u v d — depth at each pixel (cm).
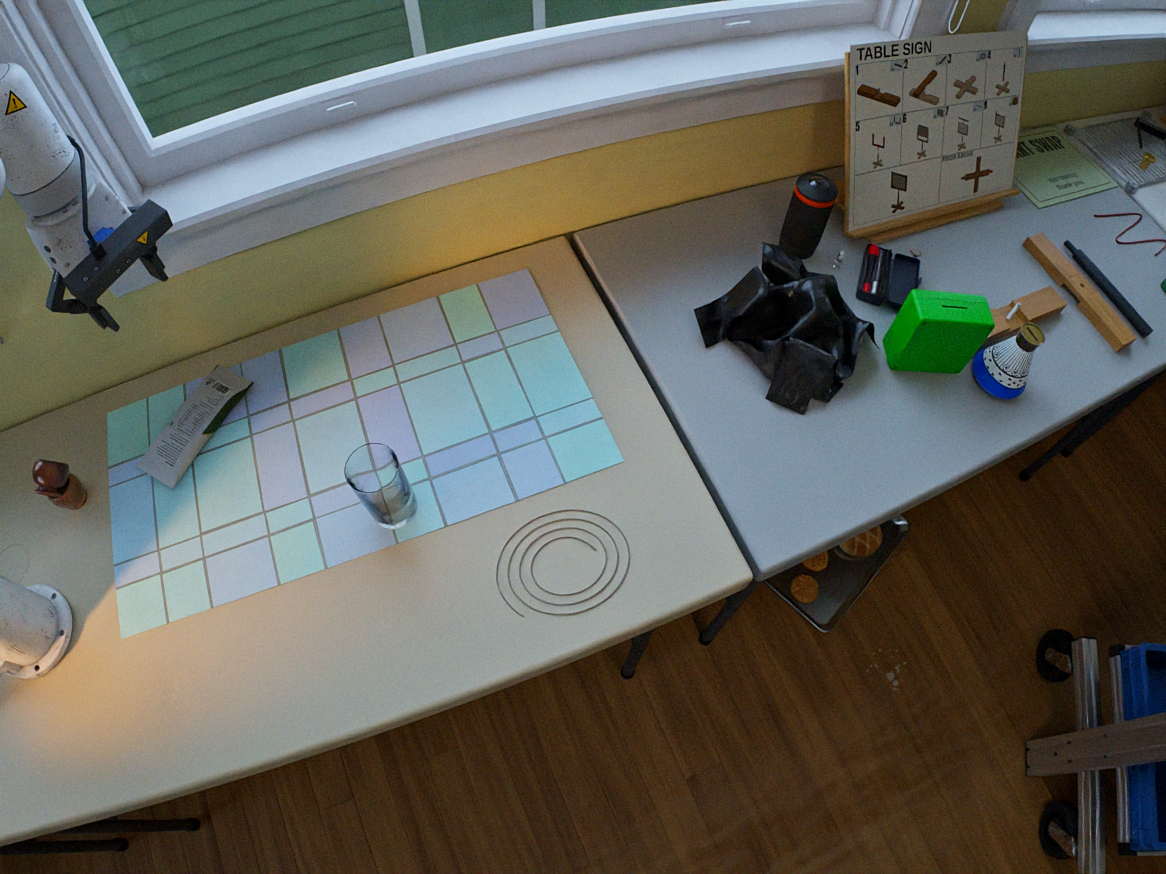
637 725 136.3
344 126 80.3
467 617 75.1
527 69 85.3
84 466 84.0
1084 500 162.3
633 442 86.8
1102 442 171.7
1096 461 168.5
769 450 86.3
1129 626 143.8
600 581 77.5
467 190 91.7
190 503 81.4
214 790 126.1
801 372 88.0
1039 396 91.1
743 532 80.8
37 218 53.9
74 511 80.4
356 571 77.6
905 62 91.2
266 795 126.4
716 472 84.7
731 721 136.5
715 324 94.7
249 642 72.8
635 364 93.0
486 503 82.2
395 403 89.4
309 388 90.6
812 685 140.1
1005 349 86.5
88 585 75.3
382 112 81.7
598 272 101.7
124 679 69.6
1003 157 108.0
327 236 88.2
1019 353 84.7
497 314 97.1
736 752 133.1
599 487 83.6
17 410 86.3
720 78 86.4
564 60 86.2
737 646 145.0
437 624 74.6
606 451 86.0
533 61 84.6
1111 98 130.8
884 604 149.3
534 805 127.7
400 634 73.9
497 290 99.5
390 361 92.9
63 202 53.1
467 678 71.6
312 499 82.1
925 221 108.0
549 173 95.0
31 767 63.2
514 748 133.7
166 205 73.5
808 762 131.6
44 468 73.7
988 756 130.2
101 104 64.2
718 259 103.4
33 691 67.8
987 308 83.9
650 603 76.2
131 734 66.3
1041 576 151.6
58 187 51.9
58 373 85.0
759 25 92.0
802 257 103.2
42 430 86.9
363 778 129.4
